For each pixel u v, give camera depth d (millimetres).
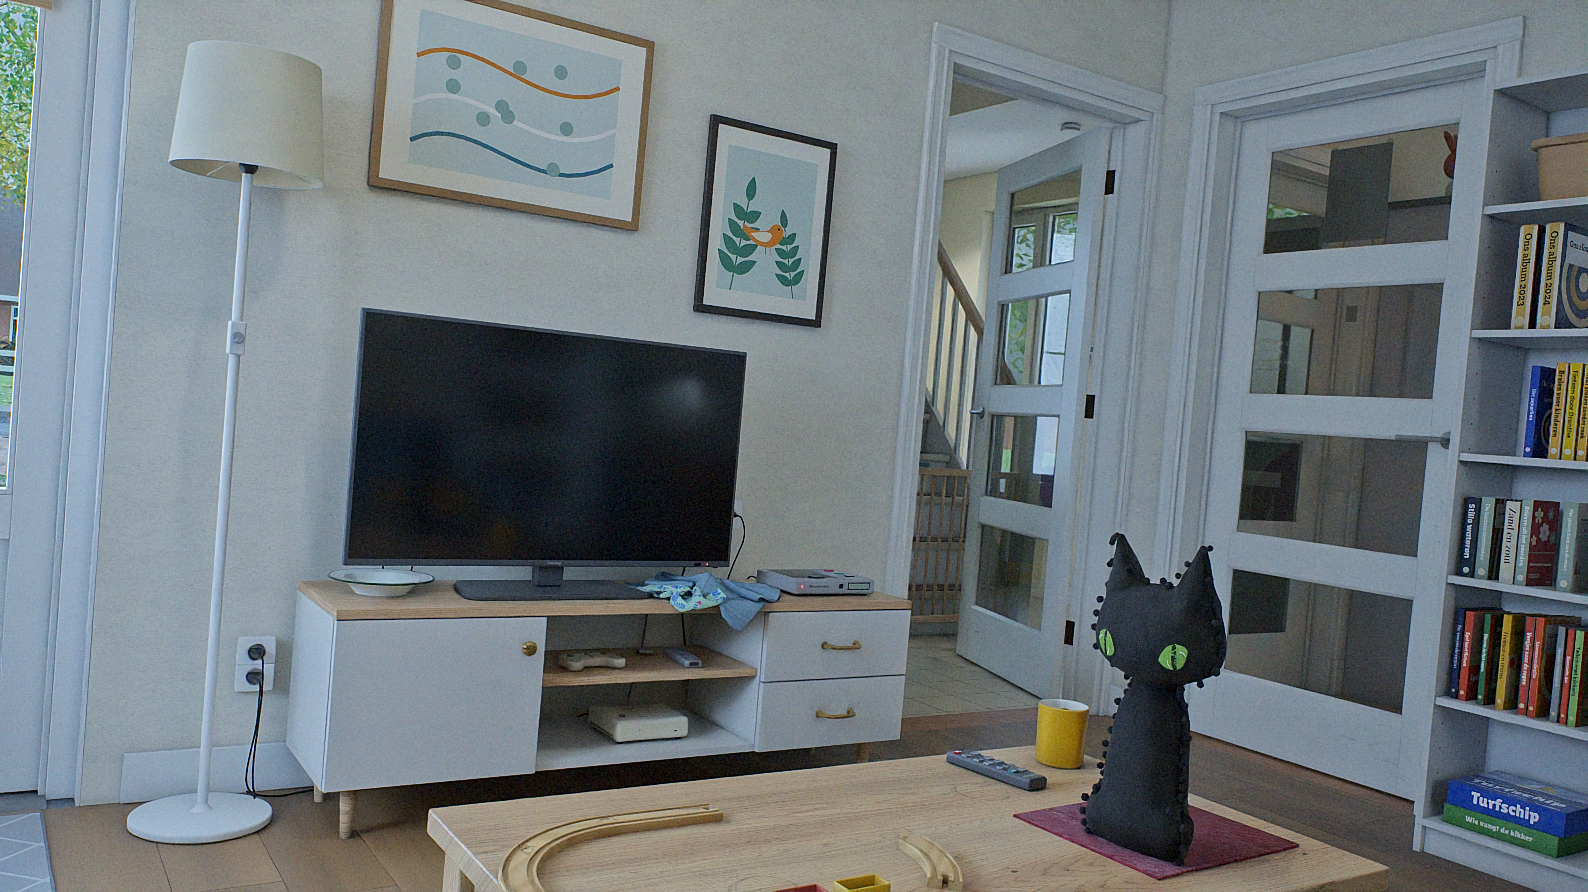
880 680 3258
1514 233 3150
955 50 3798
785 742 3103
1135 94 4240
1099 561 4360
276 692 2841
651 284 3295
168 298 2664
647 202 3273
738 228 3409
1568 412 2898
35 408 2628
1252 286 4104
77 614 2662
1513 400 3203
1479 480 3137
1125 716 1586
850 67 3601
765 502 3540
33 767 2671
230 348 2554
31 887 2198
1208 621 1526
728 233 3393
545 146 3089
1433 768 3109
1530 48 3289
